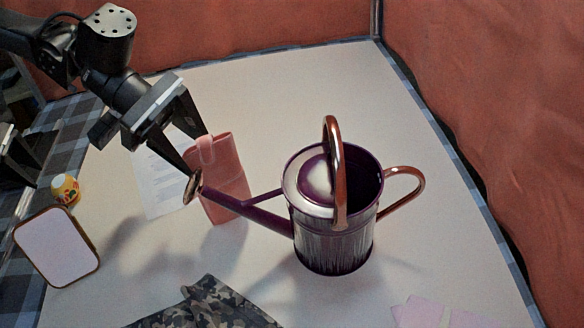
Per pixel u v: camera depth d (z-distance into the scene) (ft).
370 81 2.629
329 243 1.346
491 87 1.586
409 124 2.248
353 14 3.029
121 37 1.112
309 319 1.434
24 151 1.718
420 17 2.286
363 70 2.746
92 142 1.469
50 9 2.403
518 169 1.417
